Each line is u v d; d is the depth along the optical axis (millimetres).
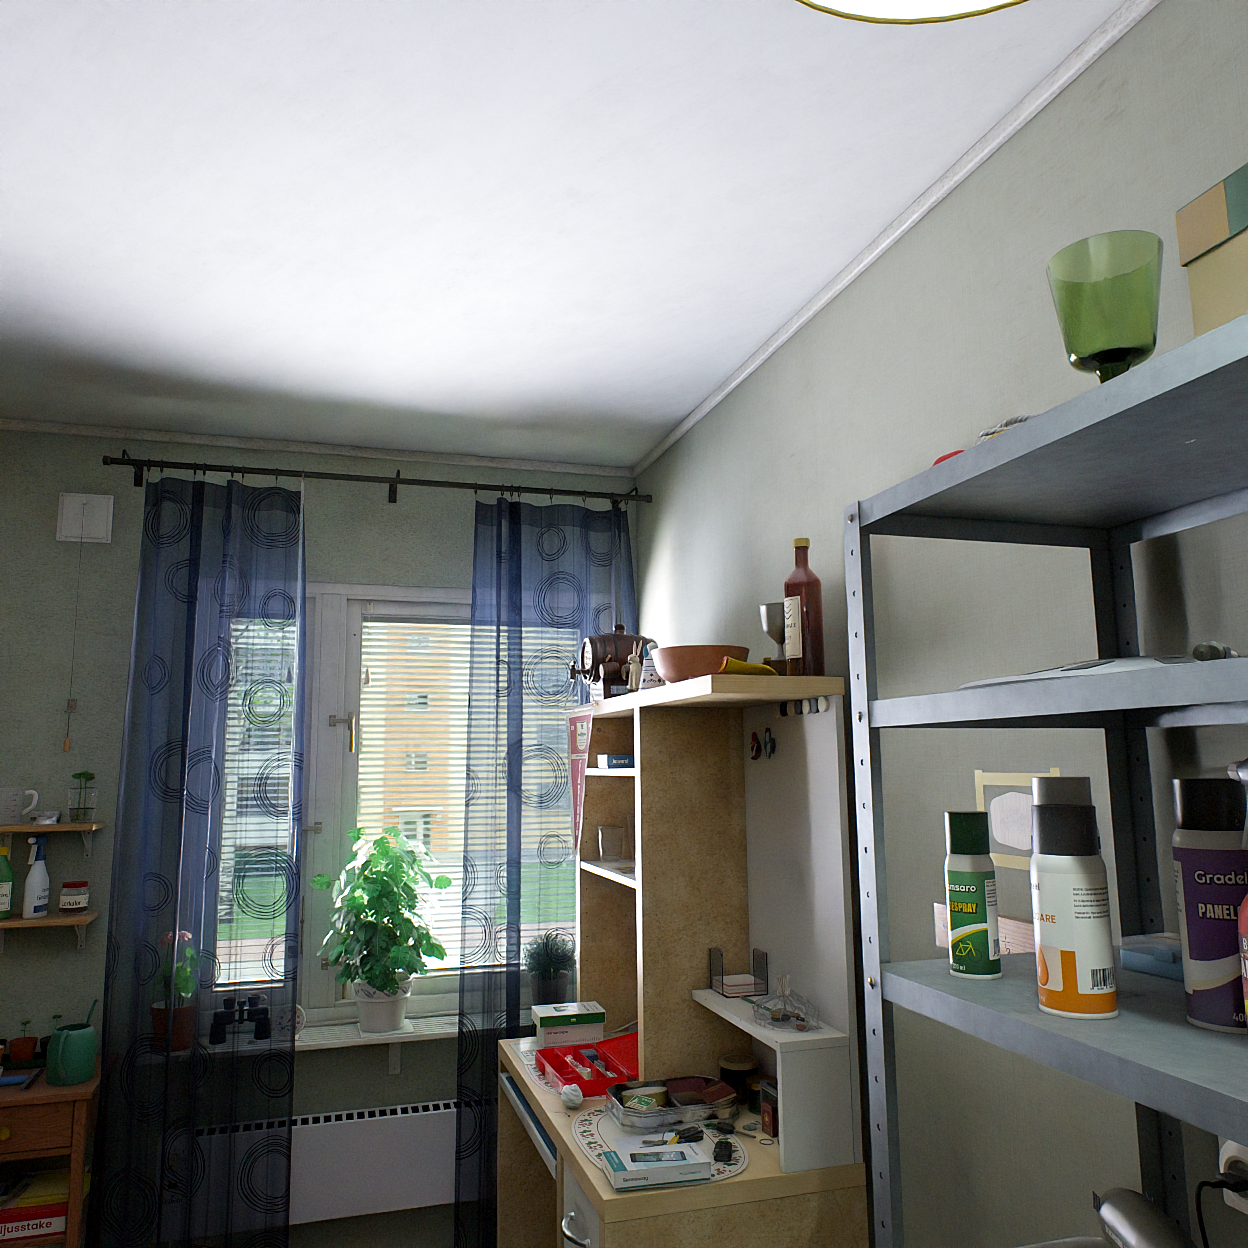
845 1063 1844
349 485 3135
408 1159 2810
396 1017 2805
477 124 1573
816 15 1350
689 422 2879
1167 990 994
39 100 1506
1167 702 743
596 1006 2628
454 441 3109
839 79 1477
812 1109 1812
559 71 1454
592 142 1621
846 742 1999
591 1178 1769
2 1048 2503
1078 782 1018
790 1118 1798
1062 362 1444
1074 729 1397
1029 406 1509
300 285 2093
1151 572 1276
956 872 1075
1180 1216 1183
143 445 2975
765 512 2404
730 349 2438
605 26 1366
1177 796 895
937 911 1654
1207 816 869
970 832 1076
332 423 2935
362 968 2766
